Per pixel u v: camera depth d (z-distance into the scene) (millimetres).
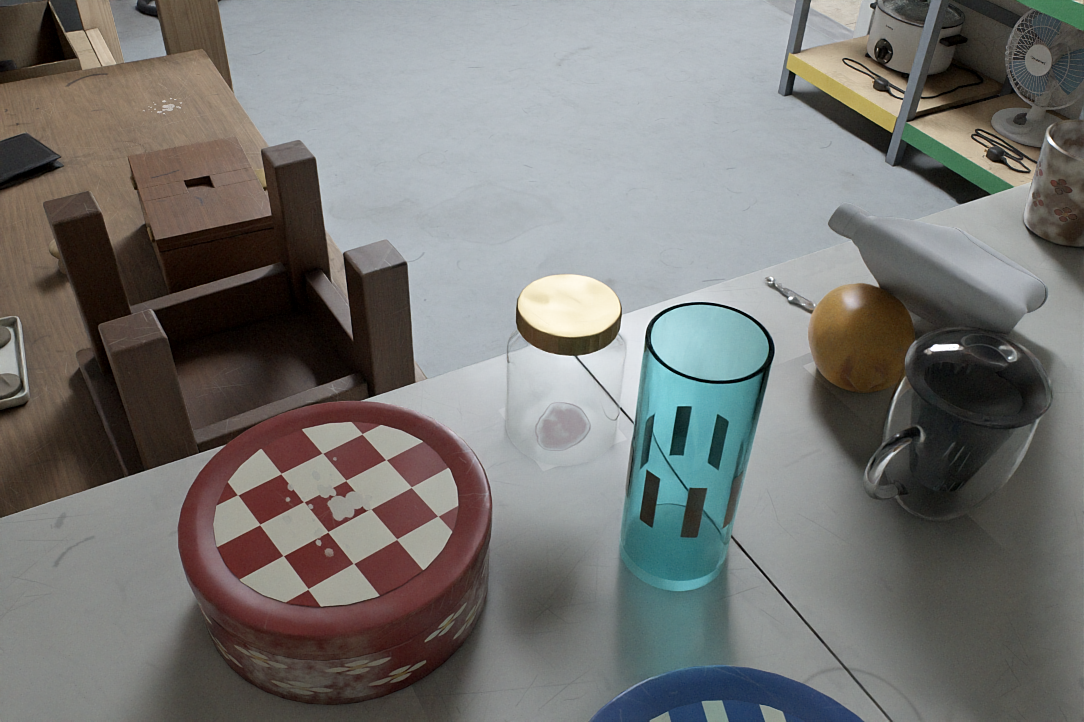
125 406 755
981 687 570
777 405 743
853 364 718
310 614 514
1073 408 751
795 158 2875
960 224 940
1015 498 680
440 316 2272
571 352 626
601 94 3144
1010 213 958
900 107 2832
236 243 1033
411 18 3549
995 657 585
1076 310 844
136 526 638
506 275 2399
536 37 3459
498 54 3344
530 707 551
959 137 2707
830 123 3045
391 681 545
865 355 712
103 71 1460
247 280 972
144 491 660
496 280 2383
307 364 957
